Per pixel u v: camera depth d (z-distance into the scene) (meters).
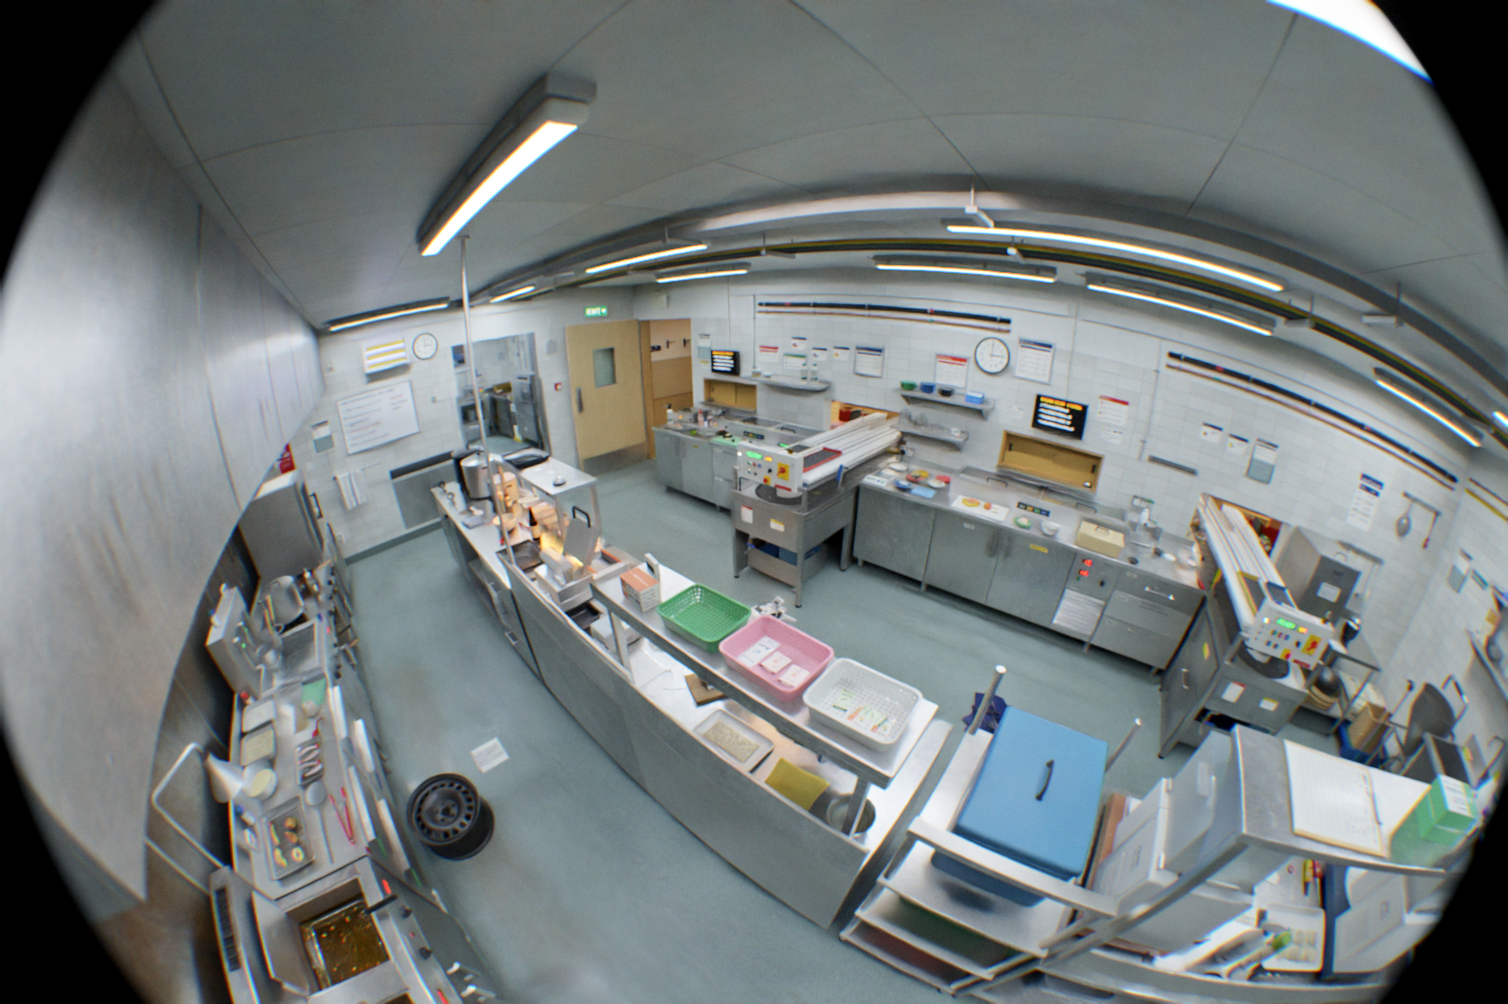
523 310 4.696
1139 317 2.340
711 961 1.207
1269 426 1.829
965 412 3.554
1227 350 1.904
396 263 1.489
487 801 1.786
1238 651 1.423
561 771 2.053
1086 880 0.792
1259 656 1.416
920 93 0.541
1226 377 1.997
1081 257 1.341
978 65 0.407
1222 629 1.691
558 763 2.098
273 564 2.035
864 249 2.044
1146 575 2.306
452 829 1.577
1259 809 0.294
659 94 0.579
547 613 1.803
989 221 1.064
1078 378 2.827
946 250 1.786
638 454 6.571
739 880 1.576
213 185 0.224
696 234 1.677
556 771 2.048
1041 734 1.025
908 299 3.524
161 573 0.188
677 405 7.083
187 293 0.266
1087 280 1.980
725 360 5.031
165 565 0.201
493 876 1.408
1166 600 2.230
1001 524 2.933
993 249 1.574
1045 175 0.793
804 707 0.968
